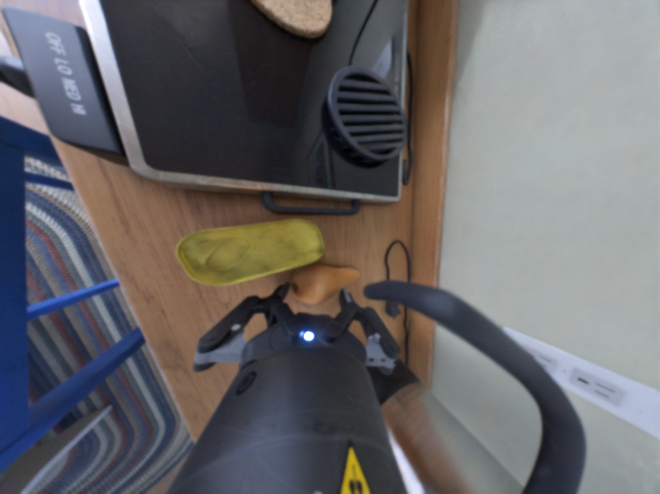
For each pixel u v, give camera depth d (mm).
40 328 606
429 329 325
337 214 187
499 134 197
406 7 184
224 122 118
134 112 96
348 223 239
